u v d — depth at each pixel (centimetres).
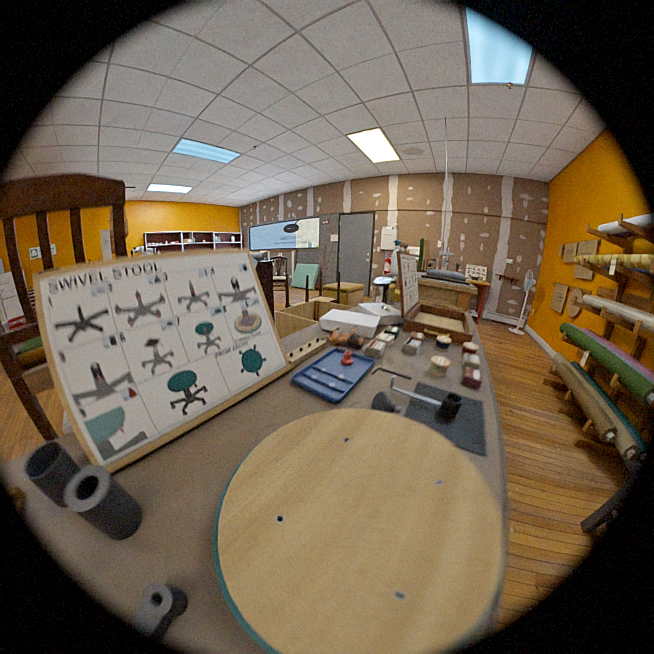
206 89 121.4
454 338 65.8
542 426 94.4
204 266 37.5
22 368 23.6
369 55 90.3
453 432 29.7
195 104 140.2
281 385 43.9
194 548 13.1
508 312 320.7
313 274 565.3
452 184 312.0
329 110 181.0
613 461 42.9
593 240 105.8
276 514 14.7
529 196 229.6
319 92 147.6
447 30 45.7
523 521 45.7
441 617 5.2
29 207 16.2
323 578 9.5
